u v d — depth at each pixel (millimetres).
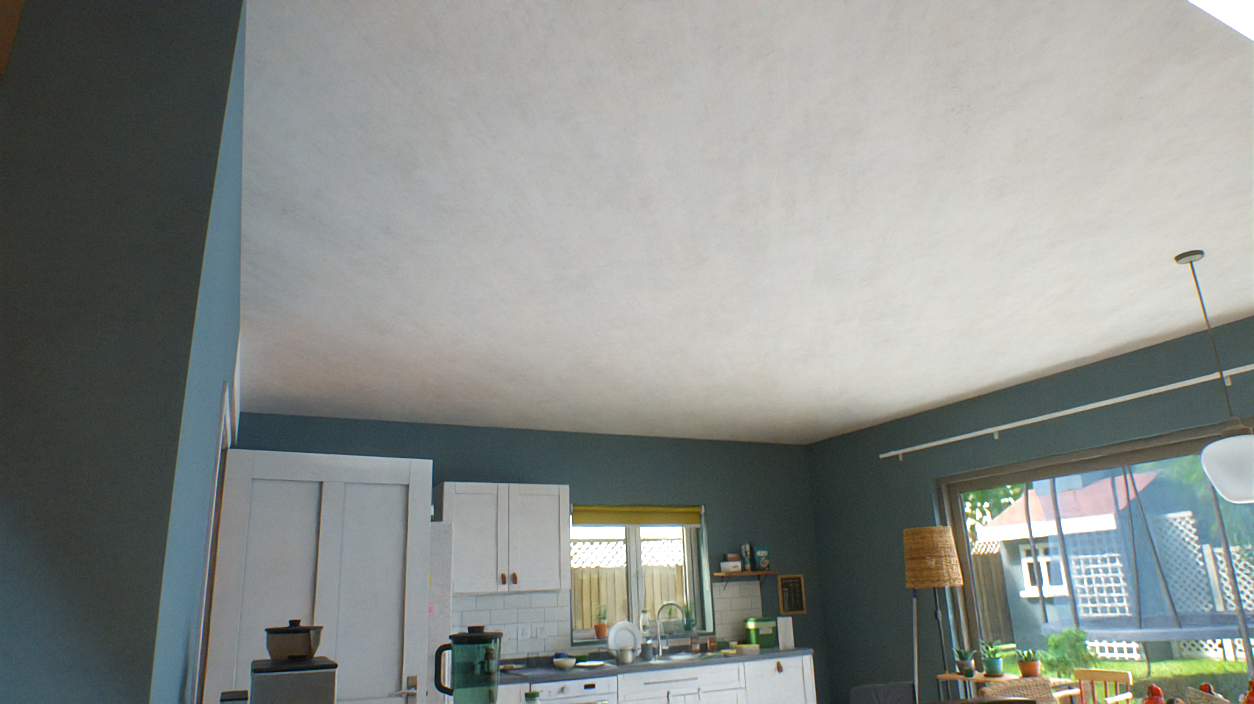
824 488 6614
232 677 2888
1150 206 2569
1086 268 3094
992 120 2046
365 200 2337
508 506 5174
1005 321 3722
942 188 2406
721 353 4053
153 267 1229
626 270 2943
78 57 1263
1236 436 2741
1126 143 2174
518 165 2184
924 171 2300
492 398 4791
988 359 4381
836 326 3695
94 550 1085
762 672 5381
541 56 1737
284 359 3848
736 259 2883
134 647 1074
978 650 5213
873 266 2997
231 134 1569
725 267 2952
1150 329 3944
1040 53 1779
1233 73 1862
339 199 2323
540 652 5298
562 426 5693
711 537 6185
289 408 4840
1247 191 2479
